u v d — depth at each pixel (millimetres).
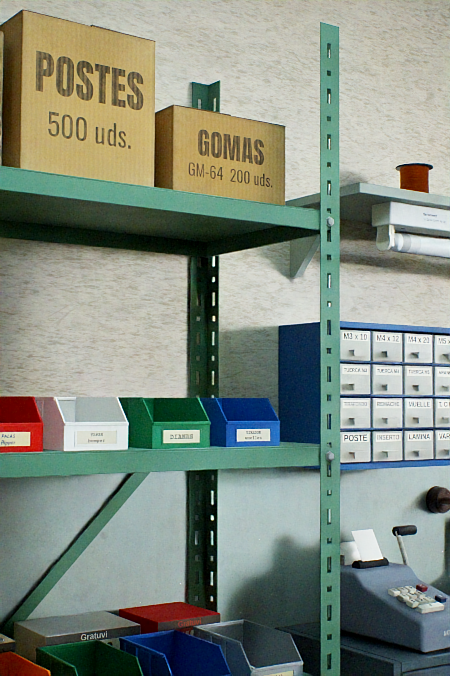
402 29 2351
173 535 1950
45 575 1801
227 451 1557
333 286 1685
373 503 2235
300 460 1634
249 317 2073
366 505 2224
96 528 1852
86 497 1852
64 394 1838
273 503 2084
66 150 1486
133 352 1920
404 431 2063
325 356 1669
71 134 1492
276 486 2091
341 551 2072
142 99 1564
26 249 1809
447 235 2154
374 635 1923
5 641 1589
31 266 1813
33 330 1810
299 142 2166
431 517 2331
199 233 1904
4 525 1763
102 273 1891
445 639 1868
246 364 2064
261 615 2055
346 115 2244
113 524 1880
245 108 2091
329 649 1646
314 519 2142
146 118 1566
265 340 2093
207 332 2008
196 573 1974
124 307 1914
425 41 2391
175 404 1636
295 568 2108
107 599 1866
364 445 1999
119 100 1541
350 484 2201
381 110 2303
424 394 2097
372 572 1997
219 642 1662
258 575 2056
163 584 1933
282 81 2148
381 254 2283
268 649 1716
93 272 1881
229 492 2026
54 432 1458
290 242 2136
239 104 2083
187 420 1605
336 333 1684
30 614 1782
